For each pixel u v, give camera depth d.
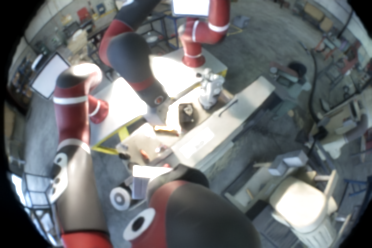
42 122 1.548
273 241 0.392
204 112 0.694
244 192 0.946
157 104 0.280
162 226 0.065
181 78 0.838
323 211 0.173
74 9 2.924
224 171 1.296
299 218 0.231
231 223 0.056
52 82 0.307
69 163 0.118
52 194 0.062
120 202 0.375
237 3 4.275
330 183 0.258
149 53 0.206
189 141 0.461
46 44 2.842
